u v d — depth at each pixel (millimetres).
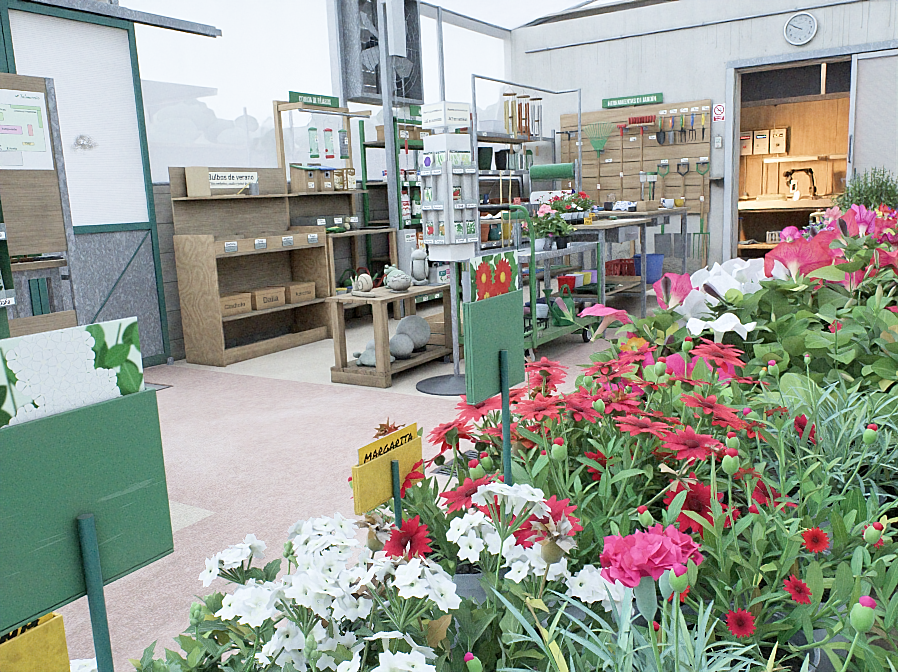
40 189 2629
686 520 628
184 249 5086
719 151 8285
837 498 654
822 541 593
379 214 7216
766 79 13159
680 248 8585
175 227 5125
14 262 2649
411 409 3856
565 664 445
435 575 441
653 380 1022
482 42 8801
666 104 8453
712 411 689
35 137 2604
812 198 10129
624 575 363
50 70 4467
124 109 4881
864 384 1018
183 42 5393
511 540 548
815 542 594
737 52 8021
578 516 678
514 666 496
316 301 5804
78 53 4603
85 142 4673
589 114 8938
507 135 8198
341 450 3268
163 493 320
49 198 2658
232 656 516
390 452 632
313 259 5920
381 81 6542
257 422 3750
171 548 325
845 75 12526
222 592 2107
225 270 5505
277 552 2334
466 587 687
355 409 3904
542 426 652
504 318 564
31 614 275
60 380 281
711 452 603
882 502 794
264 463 3147
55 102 2652
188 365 5198
